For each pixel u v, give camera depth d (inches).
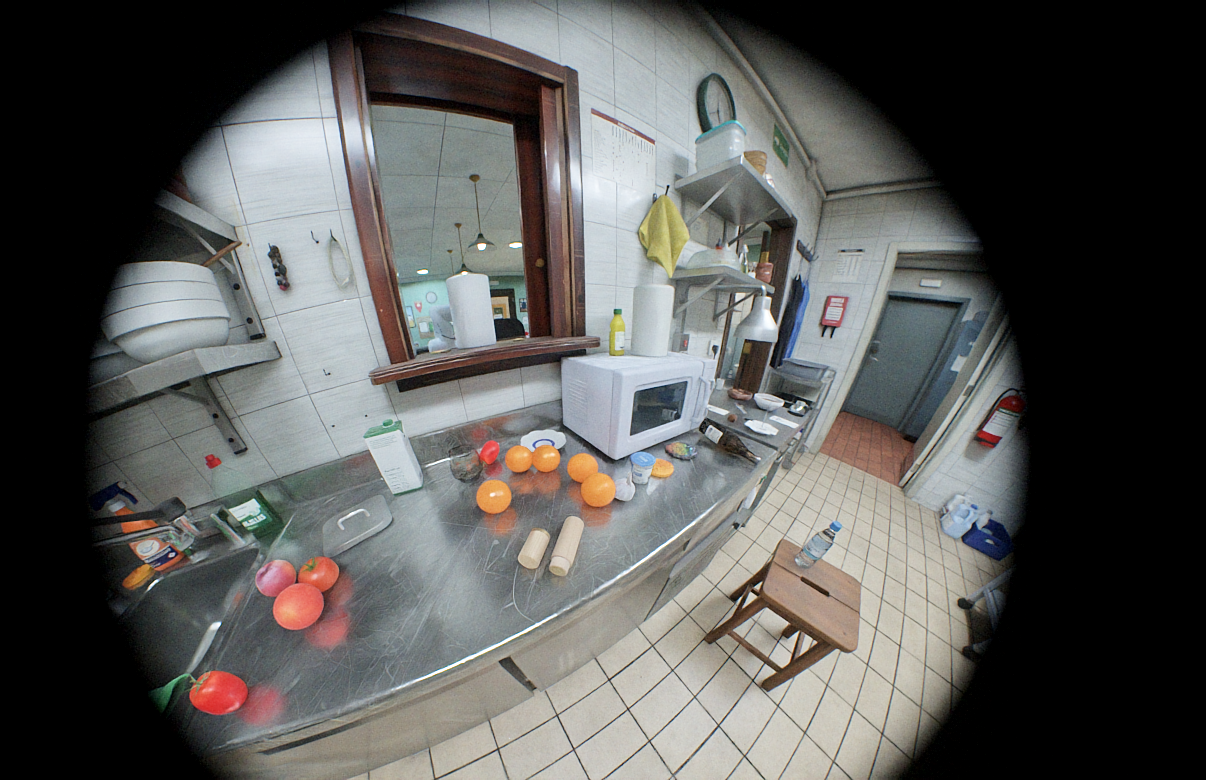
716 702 25.05
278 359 15.67
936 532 37.22
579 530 16.79
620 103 17.12
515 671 19.80
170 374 7.02
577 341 26.58
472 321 24.09
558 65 12.67
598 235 25.01
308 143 9.49
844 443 84.86
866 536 43.00
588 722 25.44
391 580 14.45
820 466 71.75
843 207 43.34
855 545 41.80
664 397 25.31
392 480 22.07
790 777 15.08
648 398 24.05
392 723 11.69
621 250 27.34
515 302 219.88
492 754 22.10
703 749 20.47
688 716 24.31
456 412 27.38
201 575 13.84
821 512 53.11
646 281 31.48
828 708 19.83
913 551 35.44
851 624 16.84
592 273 27.22
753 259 102.46
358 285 16.78
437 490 23.50
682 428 29.56
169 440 12.04
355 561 15.63
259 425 16.67
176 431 12.23
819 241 53.78
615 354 28.18
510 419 30.75
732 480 21.95
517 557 16.36
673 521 18.22
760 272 32.49
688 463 25.21
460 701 14.74
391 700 8.72
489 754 22.11
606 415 24.48
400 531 18.58
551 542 17.42
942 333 63.43
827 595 20.60
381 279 17.04
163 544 11.92
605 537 17.50
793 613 19.97
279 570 11.96
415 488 23.63
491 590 14.12
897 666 20.16
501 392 29.12
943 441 40.07
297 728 6.43
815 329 66.39
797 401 69.53
